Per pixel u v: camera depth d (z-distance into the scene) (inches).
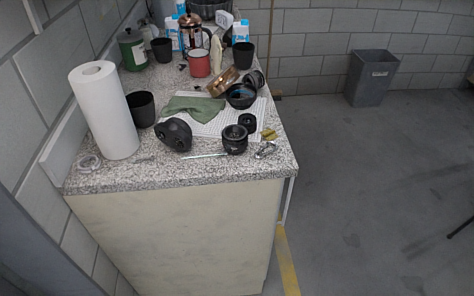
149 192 25.72
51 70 24.68
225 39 45.85
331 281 50.54
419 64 95.69
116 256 34.02
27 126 20.76
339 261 53.50
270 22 78.79
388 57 88.07
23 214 19.07
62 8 26.75
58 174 23.61
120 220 28.47
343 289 49.26
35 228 20.40
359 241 56.63
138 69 40.75
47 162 22.05
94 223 28.45
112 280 34.73
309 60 90.91
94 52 35.18
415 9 81.14
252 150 27.44
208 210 28.78
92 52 34.45
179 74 39.82
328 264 53.13
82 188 24.41
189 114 31.96
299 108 93.89
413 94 100.77
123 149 26.07
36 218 20.84
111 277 34.55
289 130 84.96
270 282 50.82
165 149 27.72
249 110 32.51
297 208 63.36
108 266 34.09
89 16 33.62
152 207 27.41
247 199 28.15
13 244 21.92
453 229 57.32
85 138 29.20
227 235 32.84
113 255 33.77
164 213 28.34
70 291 30.08
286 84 96.43
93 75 21.38
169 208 27.82
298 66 92.05
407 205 63.02
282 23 81.49
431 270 50.68
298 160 75.09
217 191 26.70
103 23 38.46
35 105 22.06
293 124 87.21
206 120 31.05
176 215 28.81
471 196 63.96
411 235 56.99
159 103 34.11
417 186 67.26
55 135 24.18
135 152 27.44
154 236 31.34
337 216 61.50
